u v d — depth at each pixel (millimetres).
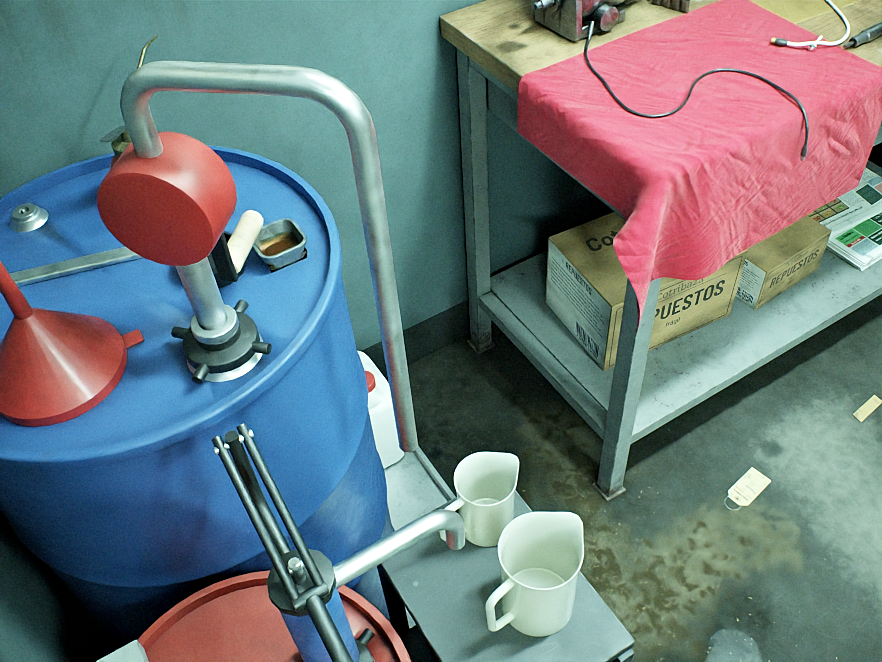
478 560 1230
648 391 1741
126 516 972
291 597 786
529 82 1323
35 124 1234
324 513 1192
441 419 1971
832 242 1977
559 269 1798
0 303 1065
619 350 1481
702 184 1182
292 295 1043
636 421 1691
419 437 1939
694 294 1748
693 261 1286
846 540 1700
